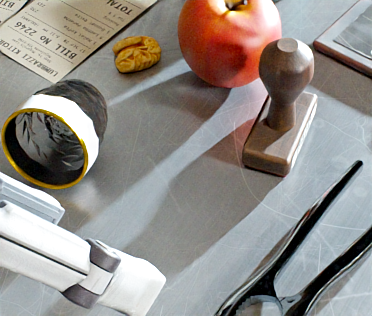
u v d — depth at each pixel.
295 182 0.487
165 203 0.479
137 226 0.469
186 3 0.511
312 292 0.426
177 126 0.519
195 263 0.451
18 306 0.436
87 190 0.487
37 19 0.587
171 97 0.536
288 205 0.476
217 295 0.438
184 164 0.498
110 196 0.483
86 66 0.557
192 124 0.520
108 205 0.479
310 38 0.570
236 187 0.485
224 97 0.535
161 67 0.555
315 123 0.517
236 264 0.450
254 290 0.428
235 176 0.491
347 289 0.438
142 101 0.534
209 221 0.470
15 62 0.562
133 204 0.479
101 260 0.224
